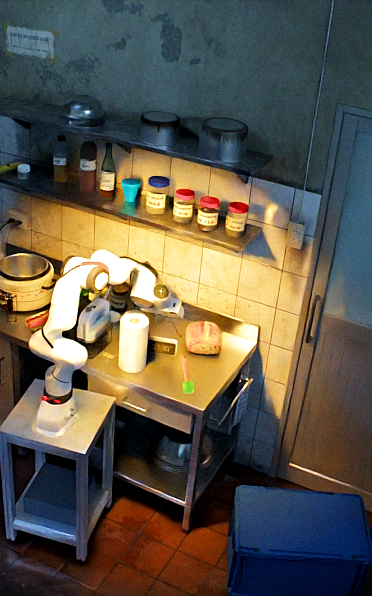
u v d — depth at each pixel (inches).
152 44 126.22
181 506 144.48
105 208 132.81
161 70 127.49
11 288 139.42
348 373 135.41
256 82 120.44
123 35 128.05
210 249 137.86
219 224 130.51
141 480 139.10
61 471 136.63
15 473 148.63
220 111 125.57
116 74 131.91
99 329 131.37
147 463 143.29
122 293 143.88
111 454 134.76
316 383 139.66
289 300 134.41
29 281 139.35
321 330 134.50
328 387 138.76
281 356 140.17
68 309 114.82
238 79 121.67
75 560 130.69
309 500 131.04
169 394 124.73
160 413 127.34
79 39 132.43
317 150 120.38
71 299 114.50
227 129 117.93
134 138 126.30
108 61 131.56
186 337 136.68
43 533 129.10
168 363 132.45
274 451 150.22
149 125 123.07
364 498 144.82
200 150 120.96
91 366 129.88
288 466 150.50
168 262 143.49
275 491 132.54
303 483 150.51
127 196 135.23
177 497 135.93
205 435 143.19
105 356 132.82
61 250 155.04
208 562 132.65
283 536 123.21
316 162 121.32
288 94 118.75
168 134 123.62
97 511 134.43
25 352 144.01
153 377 128.52
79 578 127.26
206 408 123.02
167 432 143.07
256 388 146.00
